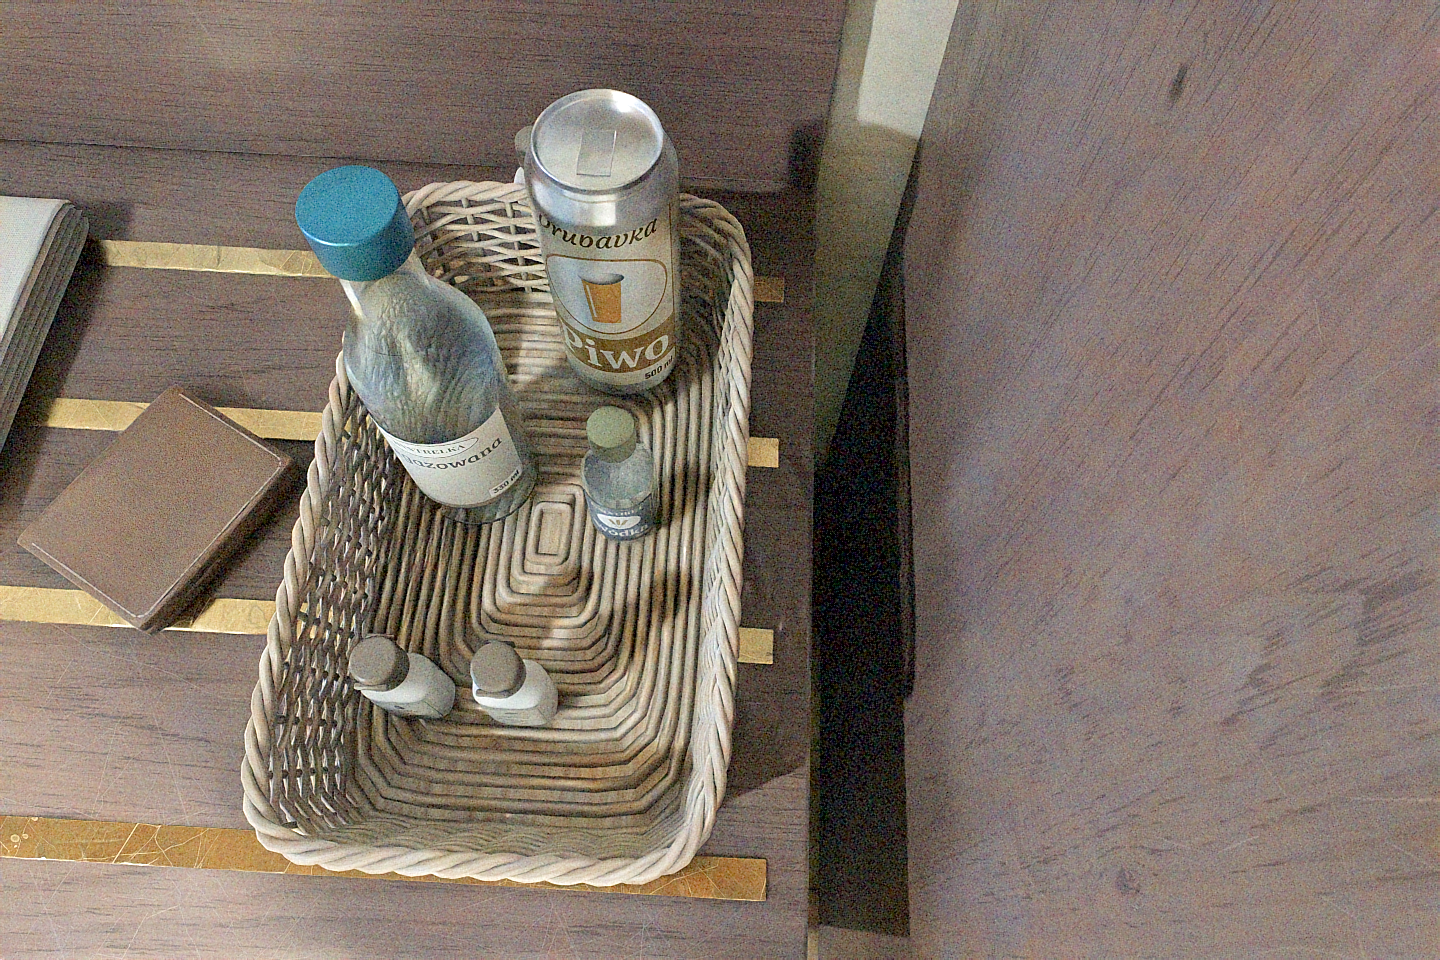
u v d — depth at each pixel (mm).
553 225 398
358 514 509
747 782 456
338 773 443
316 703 427
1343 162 174
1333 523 171
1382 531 158
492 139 586
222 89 561
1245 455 201
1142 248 257
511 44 520
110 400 535
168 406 512
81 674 471
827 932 803
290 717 403
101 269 571
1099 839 264
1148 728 238
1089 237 297
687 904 433
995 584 376
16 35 532
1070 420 304
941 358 494
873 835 613
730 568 418
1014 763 340
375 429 486
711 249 514
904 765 529
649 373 505
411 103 563
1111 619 264
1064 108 326
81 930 424
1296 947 175
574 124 396
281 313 561
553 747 455
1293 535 183
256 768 377
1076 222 309
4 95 574
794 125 563
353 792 442
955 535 444
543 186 388
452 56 530
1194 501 221
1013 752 342
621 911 432
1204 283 222
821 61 519
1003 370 381
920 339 551
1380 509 159
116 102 575
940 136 527
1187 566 223
